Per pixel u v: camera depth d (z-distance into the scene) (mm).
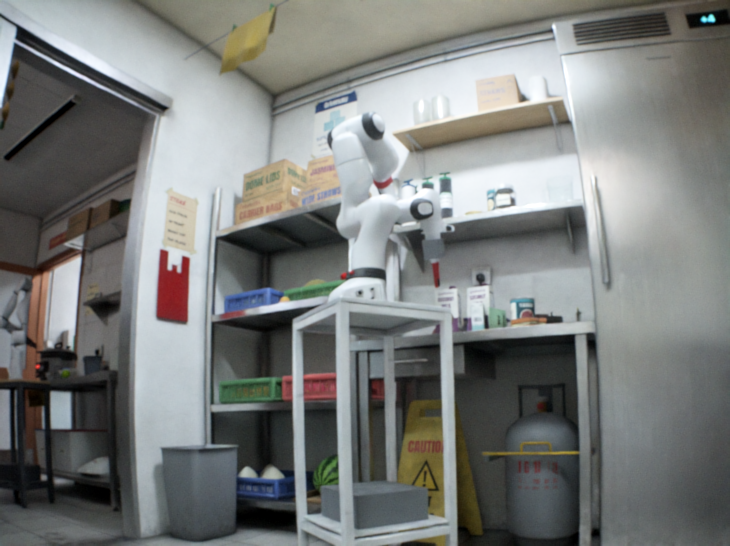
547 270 2313
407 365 2005
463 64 2525
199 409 2495
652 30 1397
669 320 1384
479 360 2098
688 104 1355
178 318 2369
